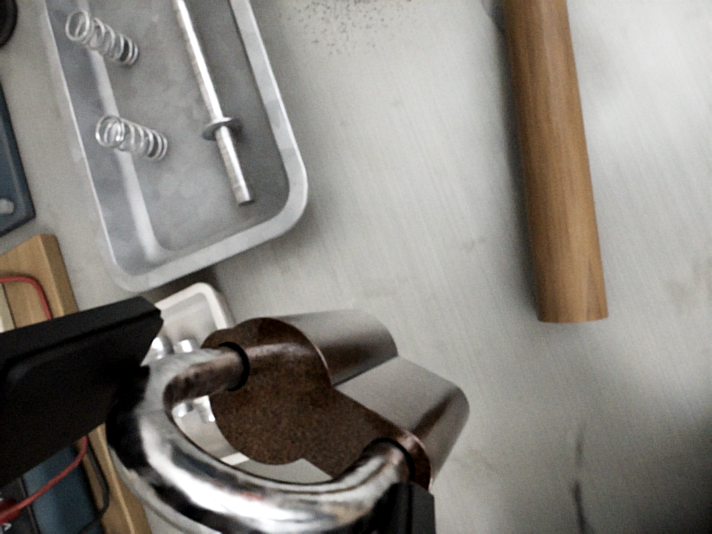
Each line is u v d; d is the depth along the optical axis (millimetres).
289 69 266
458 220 240
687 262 210
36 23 325
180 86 285
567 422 226
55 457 278
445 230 242
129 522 289
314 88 262
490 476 237
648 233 214
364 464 91
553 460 228
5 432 65
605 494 221
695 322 209
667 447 213
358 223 255
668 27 210
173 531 296
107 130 259
